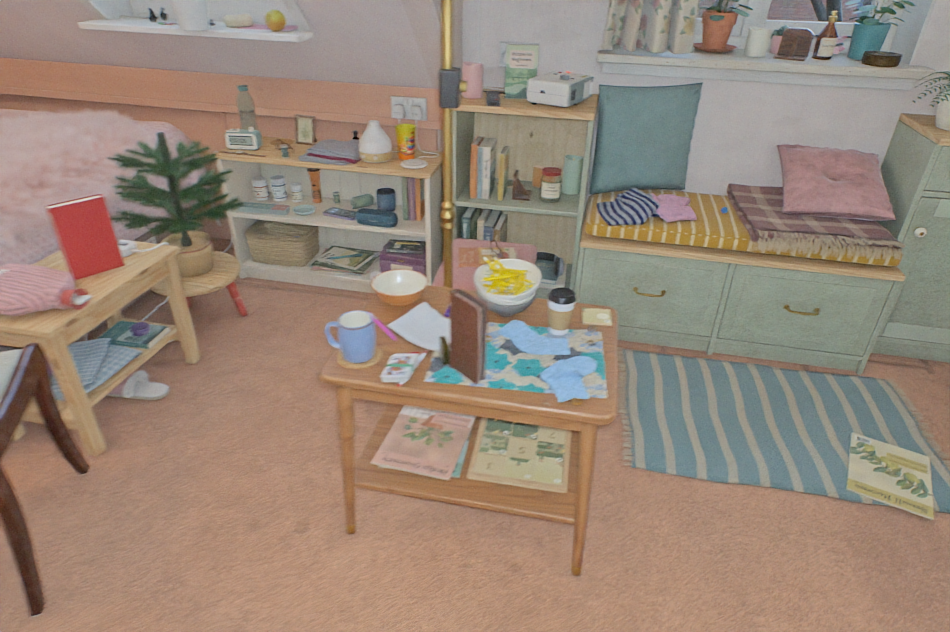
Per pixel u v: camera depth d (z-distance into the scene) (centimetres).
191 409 201.7
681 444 191.5
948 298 221.2
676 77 232.5
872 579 153.1
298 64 248.0
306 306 259.5
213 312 253.7
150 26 224.3
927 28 210.3
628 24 218.1
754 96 231.4
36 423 194.5
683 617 143.1
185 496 170.5
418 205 256.7
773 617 143.7
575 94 216.9
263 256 275.4
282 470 179.5
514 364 137.9
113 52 262.5
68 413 178.7
